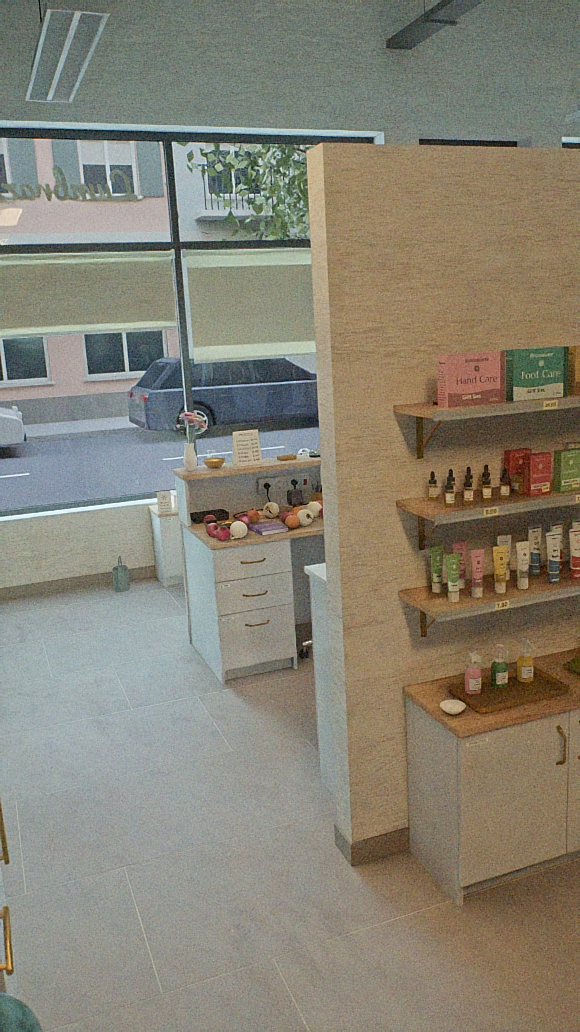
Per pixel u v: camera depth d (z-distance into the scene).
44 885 2.843
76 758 3.687
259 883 2.793
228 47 5.845
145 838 3.076
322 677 3.231
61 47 3.883
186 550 4.772
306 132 6.249
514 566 2.864
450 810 2.598
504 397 2.475
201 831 3.100
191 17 5.722
